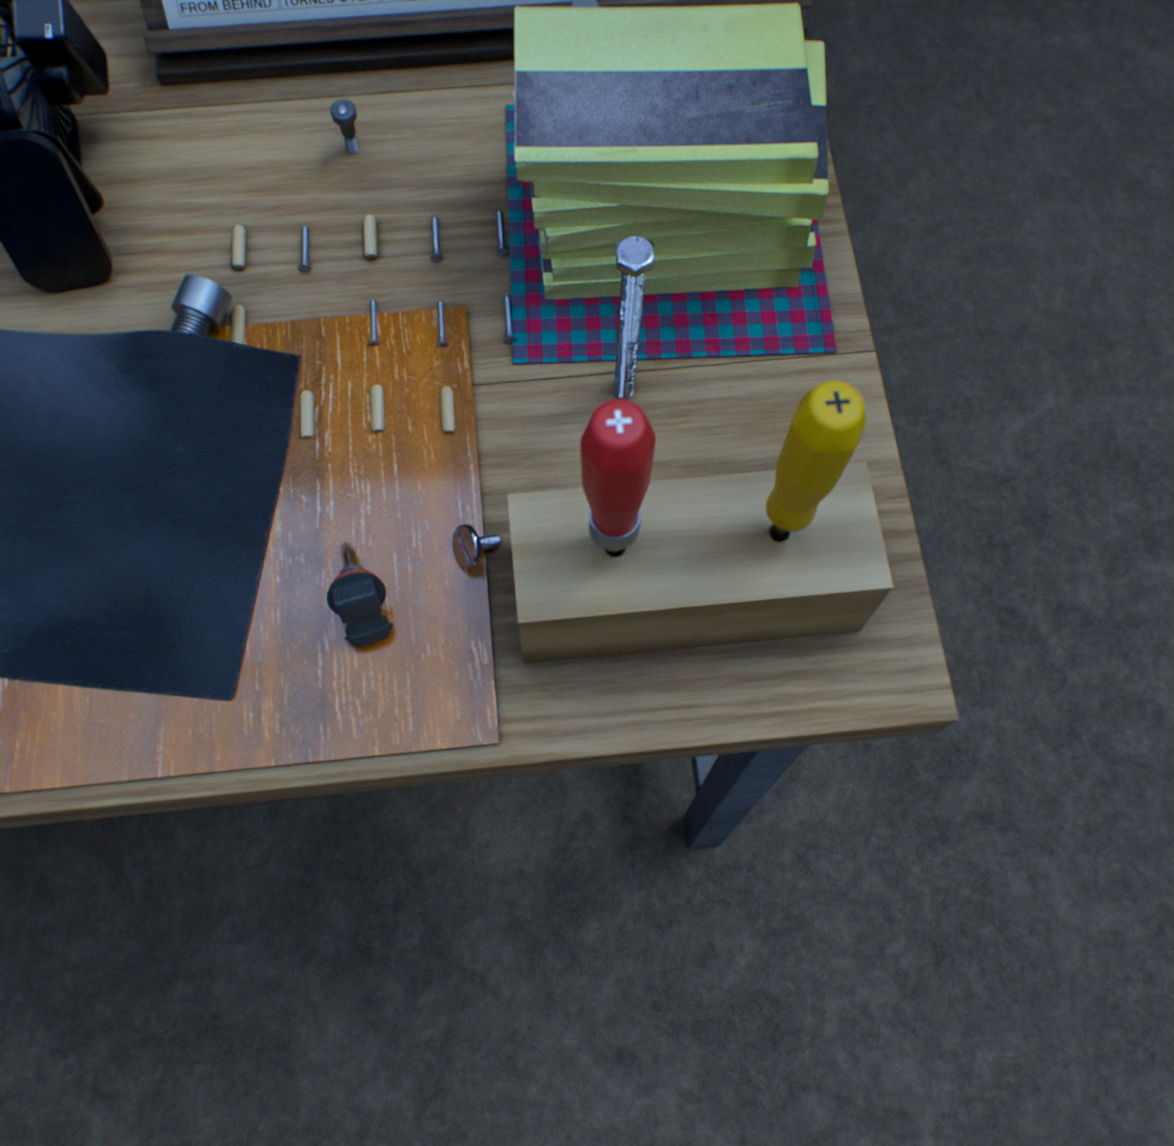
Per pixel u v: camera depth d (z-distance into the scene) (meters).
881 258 1.658
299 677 0.608
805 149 0.592
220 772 0.592
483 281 0.706
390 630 0.613
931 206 1.694
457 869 1.333
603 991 1.285
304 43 0.744
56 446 0.656
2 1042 1.259
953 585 1.471
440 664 0.612
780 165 0.595
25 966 1.289
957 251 1.664
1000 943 1.309
